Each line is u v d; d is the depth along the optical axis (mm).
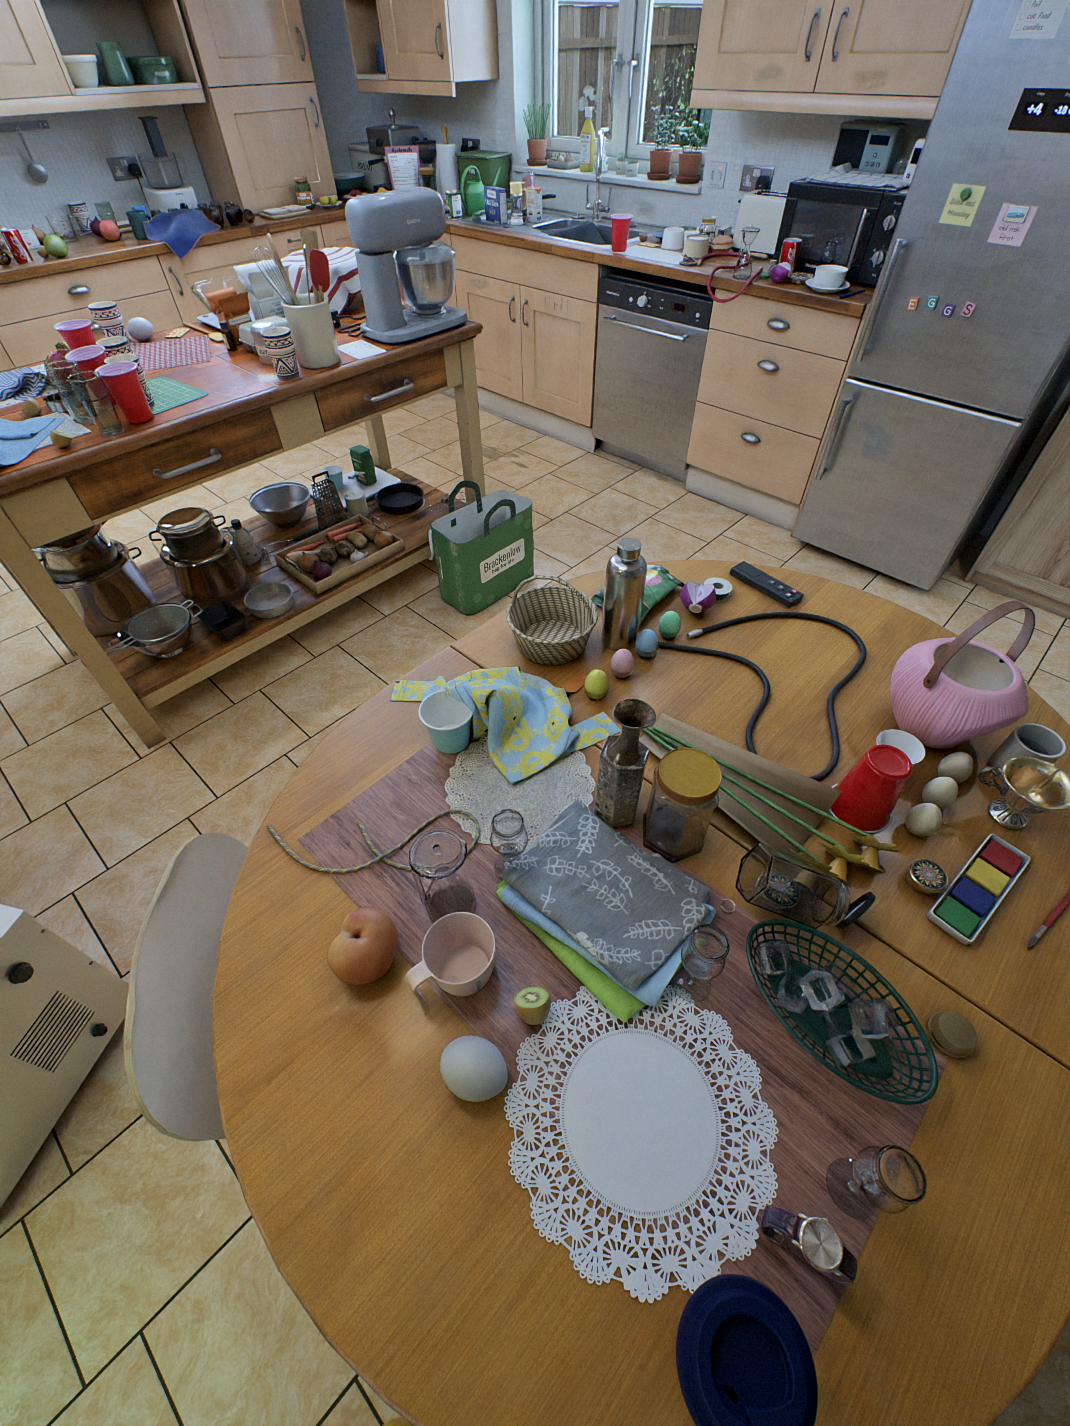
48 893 1678
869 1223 621
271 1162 663
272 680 2224
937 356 2020
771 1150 663
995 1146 663
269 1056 732
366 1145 672
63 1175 1259
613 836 899
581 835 898
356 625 2426
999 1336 567
